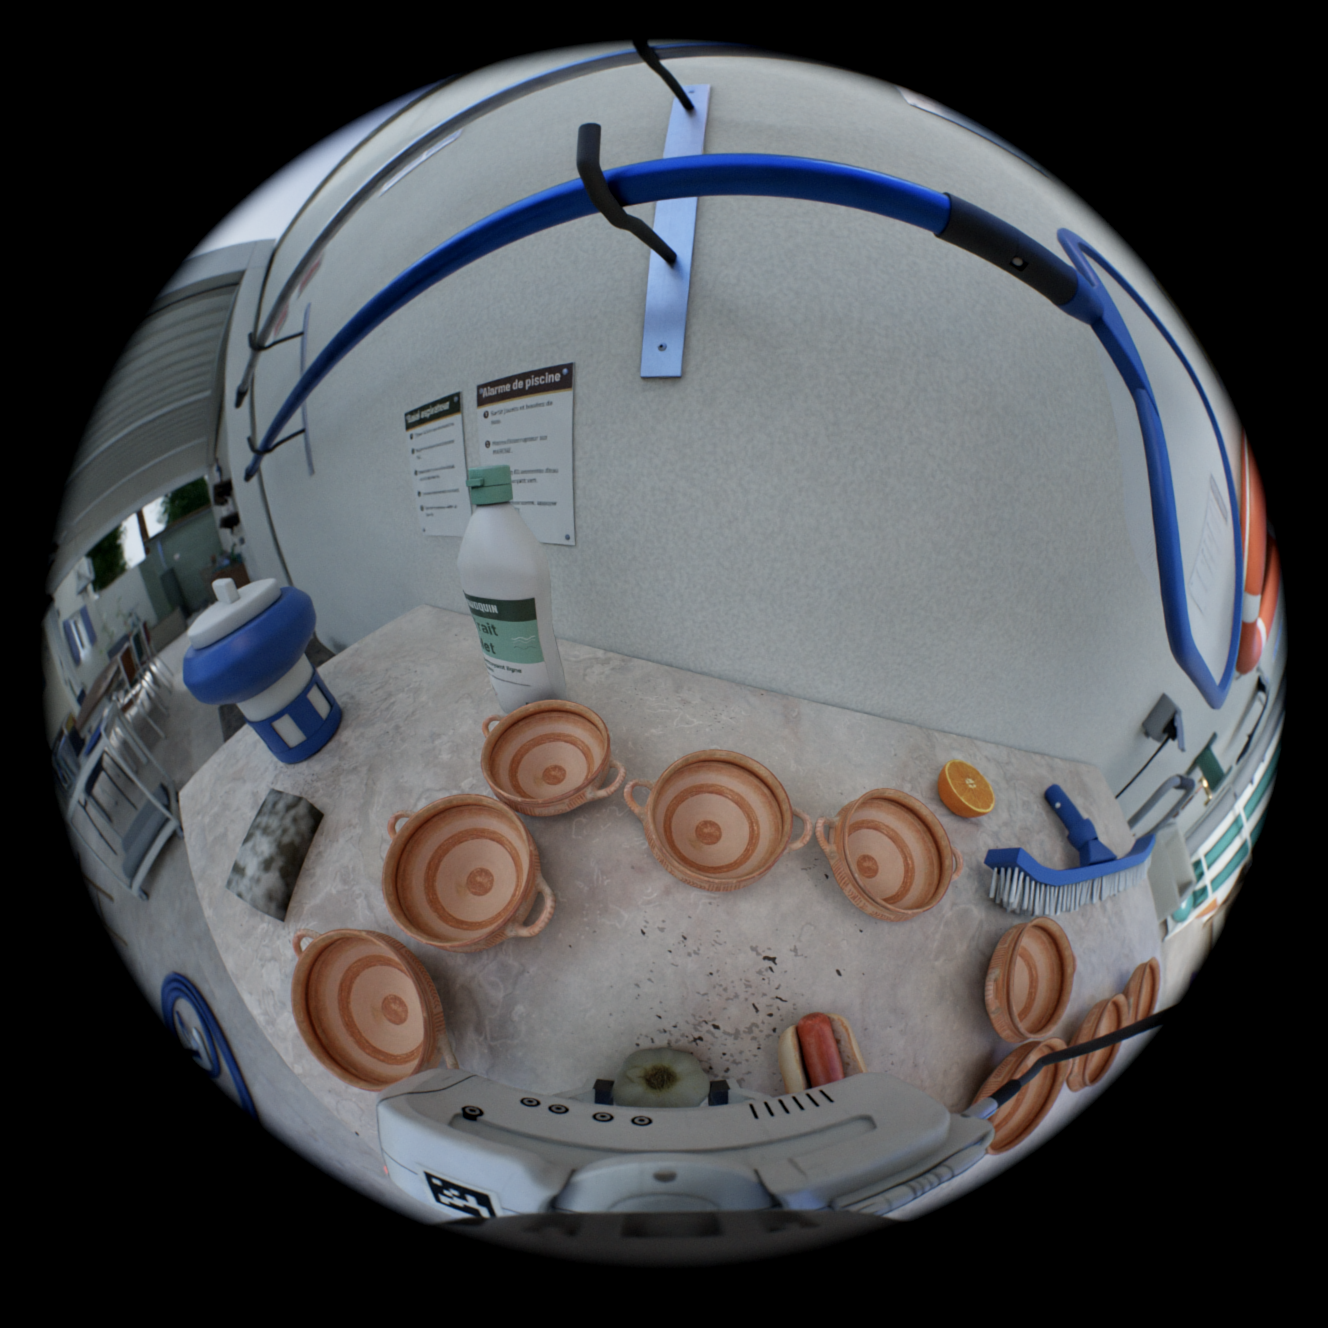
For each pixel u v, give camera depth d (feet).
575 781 0.775
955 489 0.602
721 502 0.881
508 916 0.378
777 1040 0.290
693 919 0.522
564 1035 0.293
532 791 0.725
